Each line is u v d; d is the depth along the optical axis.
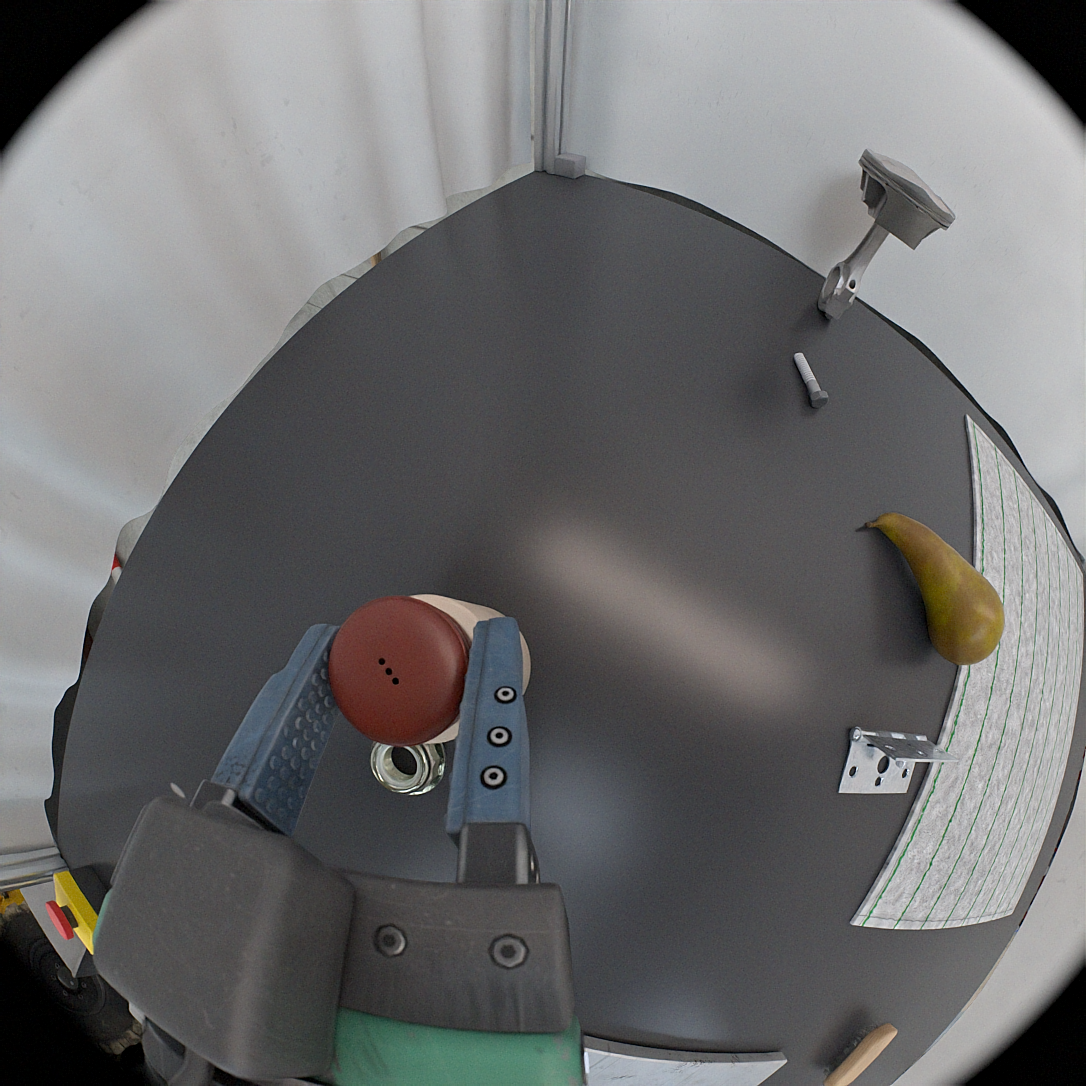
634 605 0.200
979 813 0.146
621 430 0.231
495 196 0.322
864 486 0.228
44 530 0.119
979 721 0.172
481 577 0.202
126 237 0.085
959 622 0.157
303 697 0.076
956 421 0.262
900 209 0.136
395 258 0.284
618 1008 0.125
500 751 0.062
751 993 0.123
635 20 0.137
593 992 0.130
